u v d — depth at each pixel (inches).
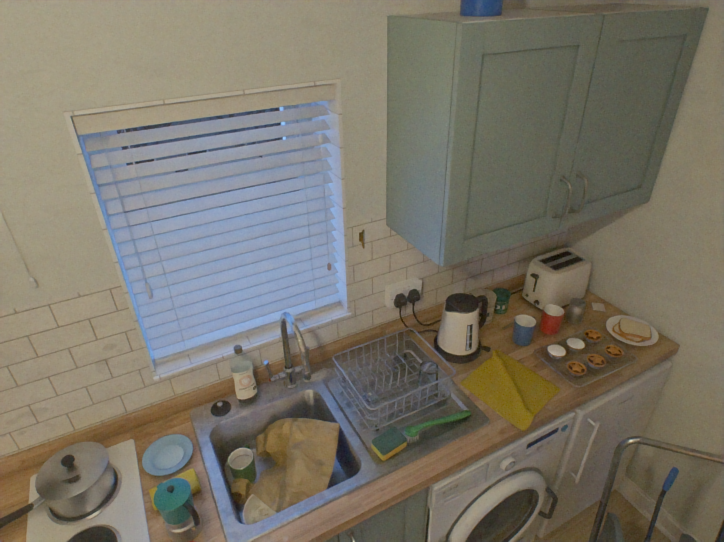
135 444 58.40
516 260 82.78
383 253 67.55
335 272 67.51
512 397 63.38
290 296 65.66
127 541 47.86
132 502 51.50
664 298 72.50
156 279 56.53
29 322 48.93
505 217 57.14
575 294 79.95
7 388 50.97
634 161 64.36
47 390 53.24
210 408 63.02
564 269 76.77
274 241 61.05
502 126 50.30
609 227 77.88
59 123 42.29
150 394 59.97
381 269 68.78
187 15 43.14
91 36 40.50
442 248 54.50
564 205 61.00
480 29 43.27
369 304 70.87
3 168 41.83
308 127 56.37
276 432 62.04
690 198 65.19
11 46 38.28
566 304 80.02
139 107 45.43
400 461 55.56
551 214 60.56
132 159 48.43
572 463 71.34
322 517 50.04
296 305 66.83
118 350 55.13
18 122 40.82
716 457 50.42
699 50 59.36
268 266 62.35
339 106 54.21
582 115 54.88
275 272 63.85
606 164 61.73
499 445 58.29
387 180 61.59
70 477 49.04
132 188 50.17
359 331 72.49
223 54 46.05
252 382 62.74
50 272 47.69
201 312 60.16
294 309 68.13
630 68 55.55
